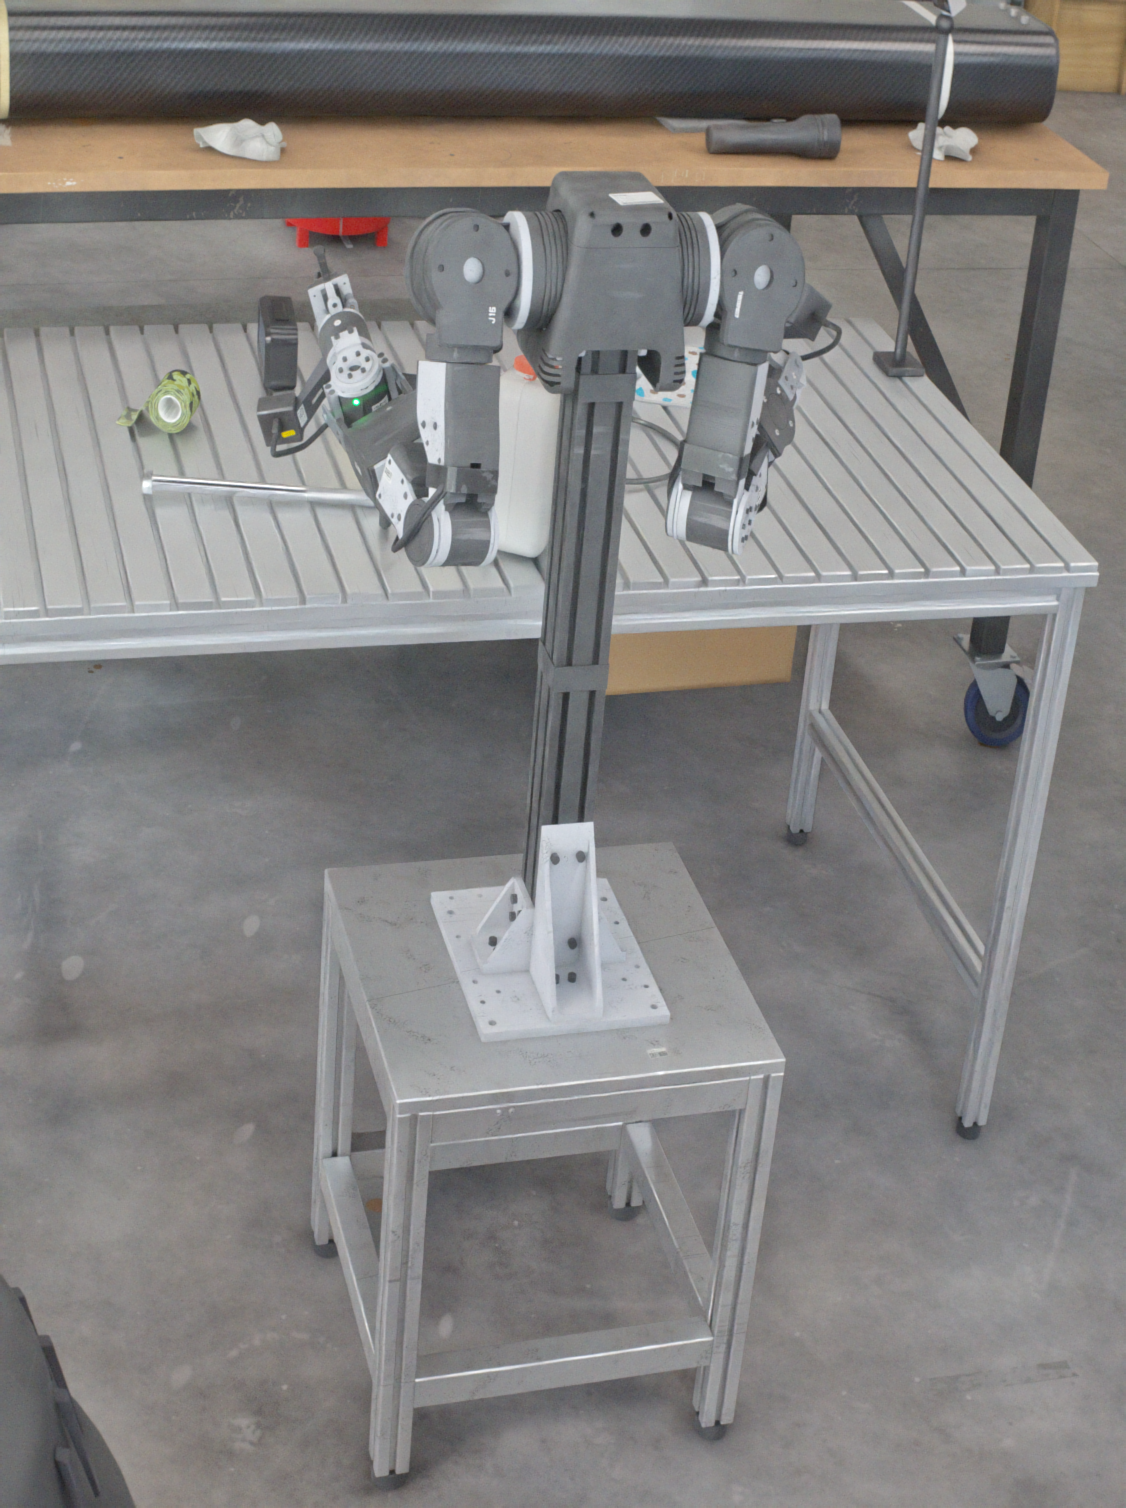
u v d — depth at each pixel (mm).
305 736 4016
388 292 5763
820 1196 3172
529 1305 2948
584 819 2573
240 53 3419
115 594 2611
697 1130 3261
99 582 2630
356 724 4065
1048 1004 3586
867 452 3153
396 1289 2552
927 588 2877
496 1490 2694
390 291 5770
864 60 3722
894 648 4491
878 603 2889
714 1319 2716
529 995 2600
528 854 2619
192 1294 2904
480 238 2253
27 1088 3191
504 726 4108
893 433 3203
